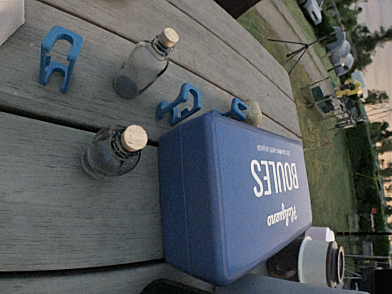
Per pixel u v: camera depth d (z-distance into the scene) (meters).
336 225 3.695
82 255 0.157
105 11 0.226
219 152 0.173
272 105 0.512
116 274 0.173
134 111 0.228
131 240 0.191
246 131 0.211
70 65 0.140
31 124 0.151
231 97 0.376
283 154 0.268
